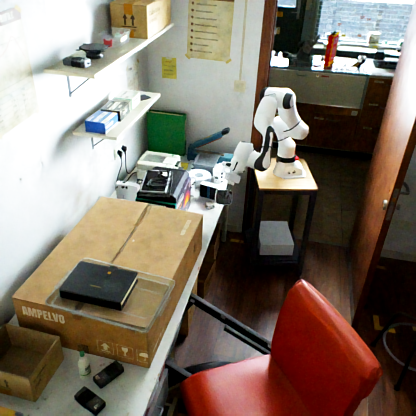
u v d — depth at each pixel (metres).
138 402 1.666
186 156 3.366
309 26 7.089
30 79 1.879
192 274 2.261
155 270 1.934
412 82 2.343
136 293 1.812
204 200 2.853
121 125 2.381
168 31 3.069
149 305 1.758
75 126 2.319
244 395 1.985
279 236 3.358
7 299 1.969
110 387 1.714
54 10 1.981
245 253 3.579
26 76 1.850
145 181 2.502
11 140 1.821
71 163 2.338
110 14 2.458
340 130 4.887
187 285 2.193
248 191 3.444
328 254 3.603
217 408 1.909
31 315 1.801
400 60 2.744
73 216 2.452
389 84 4.527
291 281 3.321
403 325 2.999
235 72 3.108
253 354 2.758
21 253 2.017
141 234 2.144
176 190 2.482
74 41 2.184
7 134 1.791
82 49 2.070
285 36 7.303
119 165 2.987
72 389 1.703
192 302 2.505
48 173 2.133
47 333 1.837
